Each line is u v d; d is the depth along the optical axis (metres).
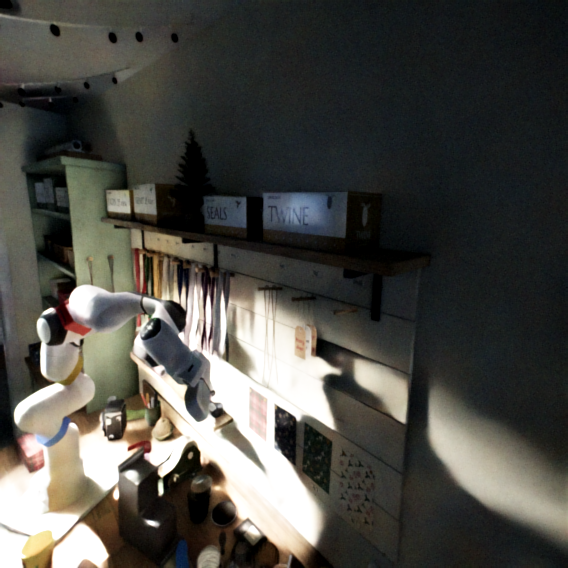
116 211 1.670
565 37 0.564
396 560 0.871
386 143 0.790
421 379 0.788
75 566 1.139
